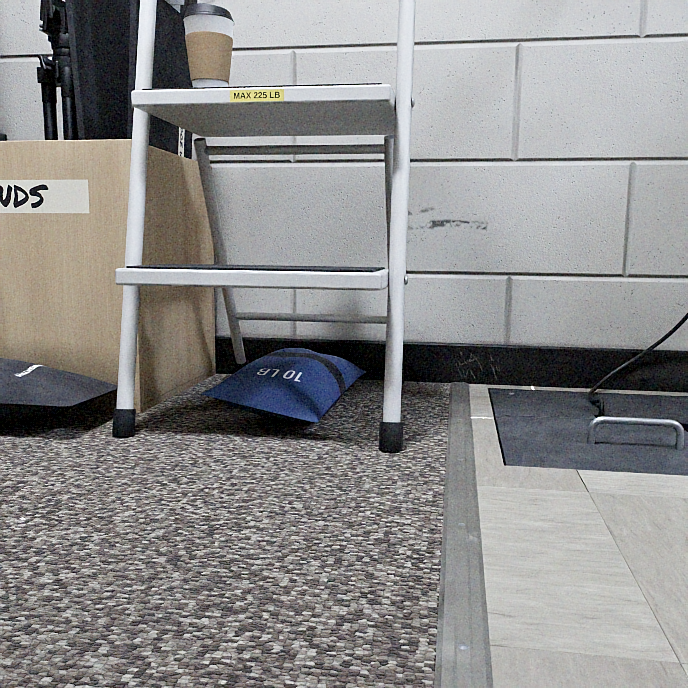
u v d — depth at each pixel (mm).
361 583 520
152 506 669
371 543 591
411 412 1064
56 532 606
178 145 1194
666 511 671
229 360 1361
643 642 446
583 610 485
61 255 1022
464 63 1224
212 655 427
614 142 1205
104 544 583
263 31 1269
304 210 1304
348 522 635
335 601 493
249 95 857
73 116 1123
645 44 1175
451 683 398
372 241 1293
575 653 434
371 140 1267
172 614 473
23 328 1048
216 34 888
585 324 1255
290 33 1262
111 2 1101
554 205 1235
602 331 1253
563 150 1219
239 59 1282
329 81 1263
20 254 1031
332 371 1068
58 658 422
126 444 876
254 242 1327
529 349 1269
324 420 1008
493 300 1274
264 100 855
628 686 401
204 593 503
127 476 755
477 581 521
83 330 1033
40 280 1032
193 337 1238
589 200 1224
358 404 1114
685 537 611
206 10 880
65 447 860
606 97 1196
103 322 1026
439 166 1255
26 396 889
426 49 1230
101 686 395
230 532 610
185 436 915
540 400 1164
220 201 1326
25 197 1017
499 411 1081
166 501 682
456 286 1281
